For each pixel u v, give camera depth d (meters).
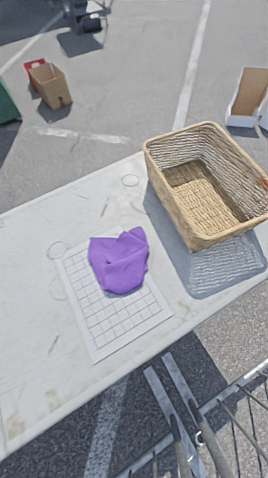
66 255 0.512
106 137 1.830
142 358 0.401
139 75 2.294
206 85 2.122
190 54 2.450
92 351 0.410
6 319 0.451
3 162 1.757
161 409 0.926
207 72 2.239
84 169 1.661
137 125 1.883
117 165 0.651
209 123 0.530
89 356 0.408
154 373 0.980
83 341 0.422
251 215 0.509
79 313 0.445
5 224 0.570
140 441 0.880
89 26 2.851
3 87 1.745
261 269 0.469
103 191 0.605
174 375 0.972
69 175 1.639
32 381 0.394
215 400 0.819
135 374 0.993
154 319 0.430
